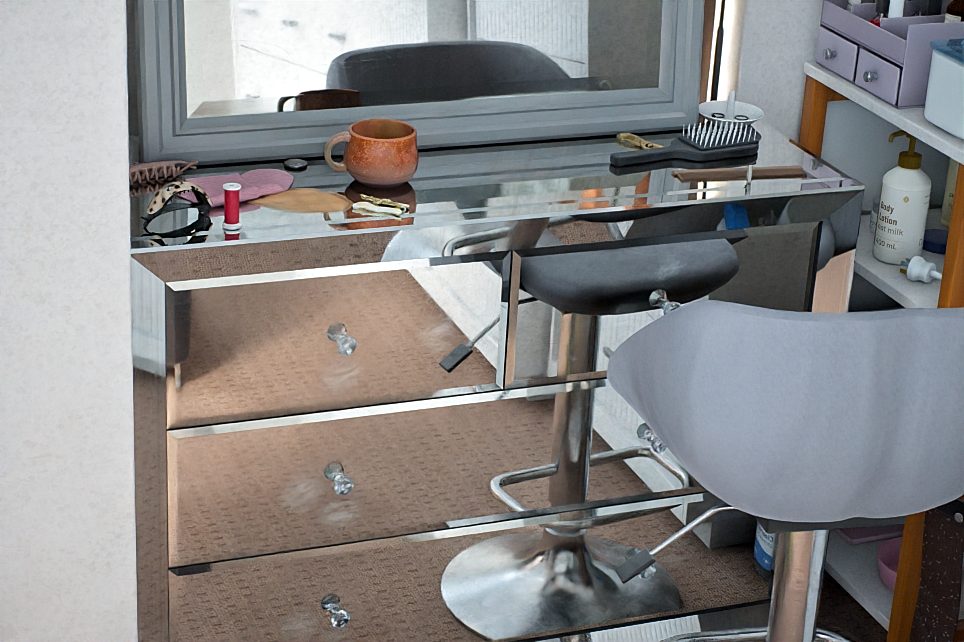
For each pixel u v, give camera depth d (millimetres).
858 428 2254
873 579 3202
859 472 2291
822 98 3148
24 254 2177
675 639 2781
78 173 2163
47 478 2290
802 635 2586
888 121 2943
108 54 2124
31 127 2125
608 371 2503
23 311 2202
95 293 2223
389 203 2622
